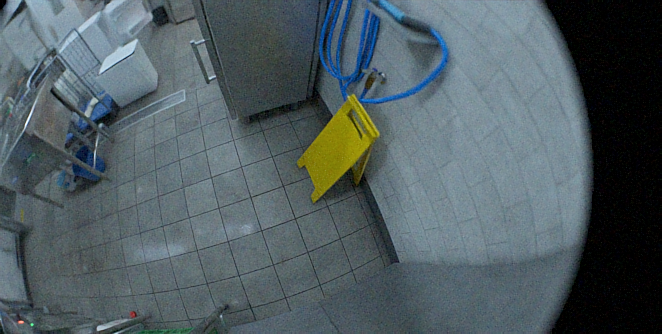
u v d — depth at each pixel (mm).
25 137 383
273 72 918
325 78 1090
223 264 990
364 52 628
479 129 310
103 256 975
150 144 1275
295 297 919
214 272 973
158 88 1487
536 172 143
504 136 233
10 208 765
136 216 1086
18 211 791
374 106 758
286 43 771
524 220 183
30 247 894
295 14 636
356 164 926
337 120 749
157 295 908
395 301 464
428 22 322
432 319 270
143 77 1291
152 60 1674
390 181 816
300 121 1295
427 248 628
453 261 474
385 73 608
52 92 617
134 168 1210
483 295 200
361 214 1067
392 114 664
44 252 912
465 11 190
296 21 670
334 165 839
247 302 913
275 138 1253
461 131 376
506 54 145
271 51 791
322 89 1189
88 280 891
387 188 855
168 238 1039
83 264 934
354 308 563
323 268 971
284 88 1056
